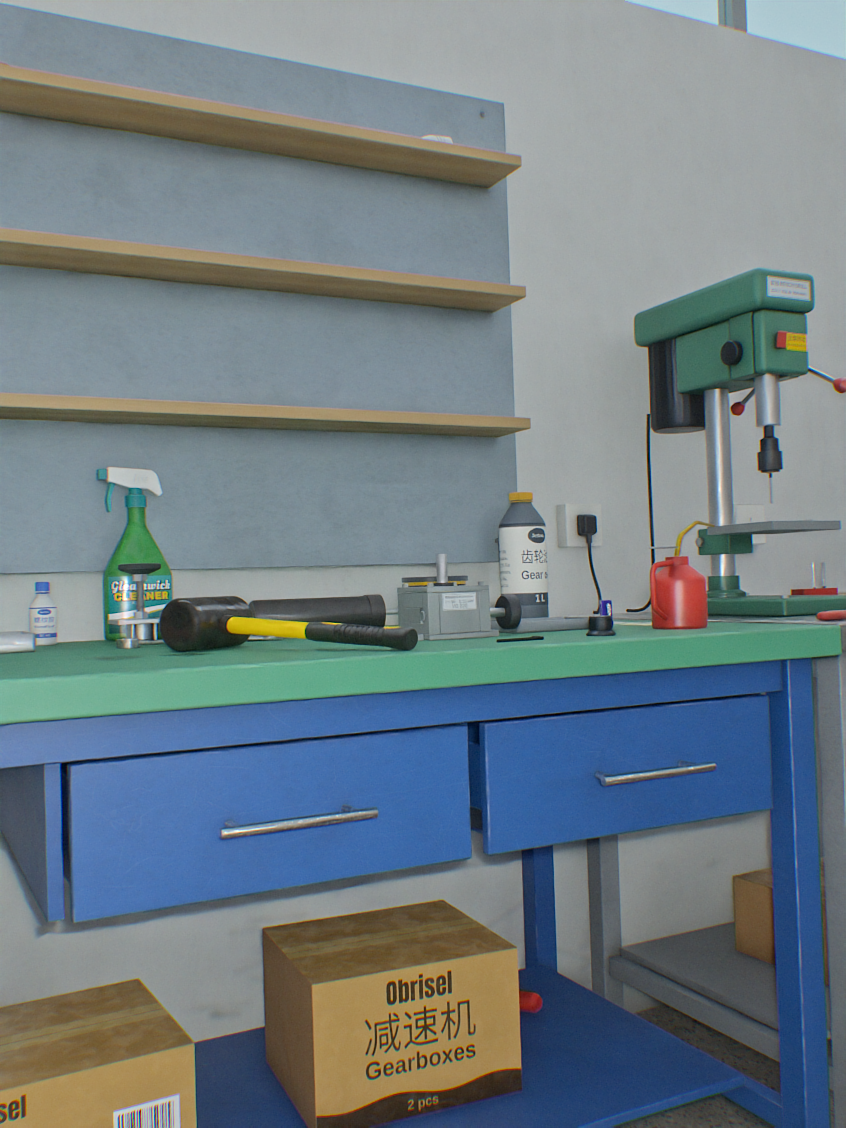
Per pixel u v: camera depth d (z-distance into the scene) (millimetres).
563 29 2212
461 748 1224
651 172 2302
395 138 1846
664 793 1351
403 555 1955
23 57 1689
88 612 1747
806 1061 1420
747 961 1978
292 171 1885
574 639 1311
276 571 1893
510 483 2063
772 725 1457
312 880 1138
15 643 1409
